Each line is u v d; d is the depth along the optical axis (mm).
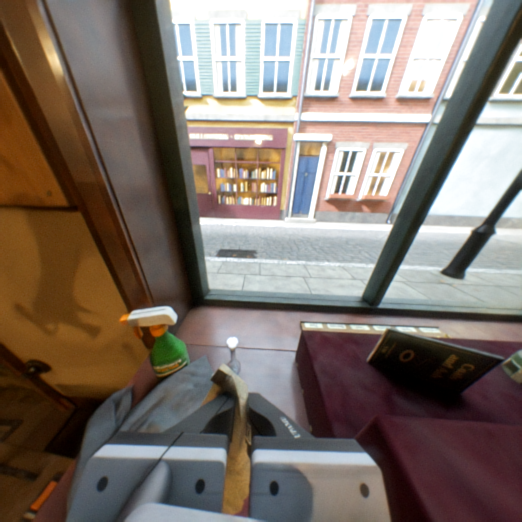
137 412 288
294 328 527
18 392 741
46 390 618
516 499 104
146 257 353
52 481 361
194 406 325
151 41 306
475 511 99
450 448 124
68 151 229
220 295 633
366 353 323
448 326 555
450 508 100
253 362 416
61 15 191
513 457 120
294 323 547
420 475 111
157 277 395
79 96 214
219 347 454
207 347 453
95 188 257
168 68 329
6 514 328
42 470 380
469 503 102
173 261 467
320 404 254
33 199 265
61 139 222
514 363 287
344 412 234
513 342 359
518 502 102
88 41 221
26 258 345
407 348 263
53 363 548
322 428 244
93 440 263
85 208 264
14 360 532
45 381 615
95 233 285
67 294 390
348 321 563
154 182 369
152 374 382
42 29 181
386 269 529
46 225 306
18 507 335
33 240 323
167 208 425
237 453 86
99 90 238
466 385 251
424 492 105
